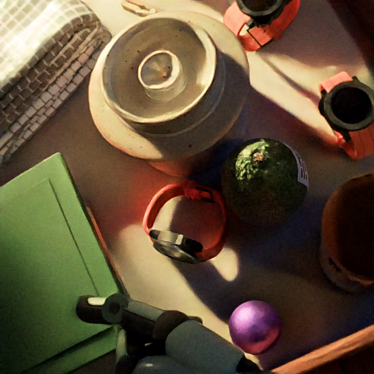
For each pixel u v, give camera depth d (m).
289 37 0.489
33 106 0.504
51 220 0.419
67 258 0.407
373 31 0.446
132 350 0.232
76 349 0.389
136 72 0.426
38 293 0.406
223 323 0.440
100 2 0.551
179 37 0.420
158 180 0.485
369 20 0.445
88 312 0.248
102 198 0.494
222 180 0.414
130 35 0.415
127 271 0.471
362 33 0.473
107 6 0.547
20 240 0.421
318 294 0.427
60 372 0.388
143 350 0.240
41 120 0.522
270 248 0.446
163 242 0.426
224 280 0.448
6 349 0.401
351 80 0.398
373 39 0.456
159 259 0.467
